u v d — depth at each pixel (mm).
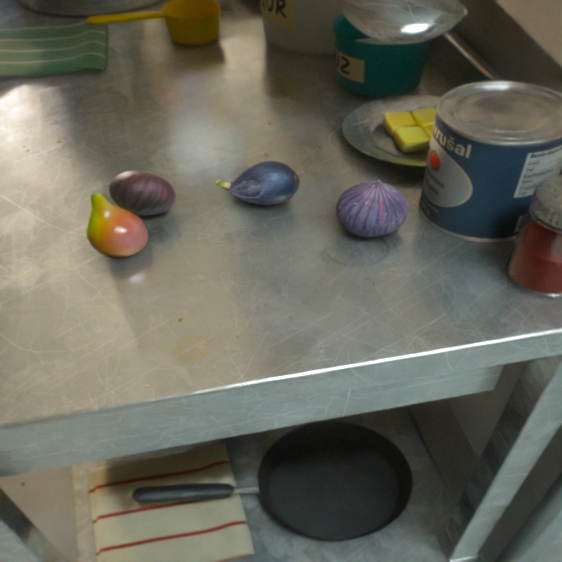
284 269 578
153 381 496
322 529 1096
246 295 557
